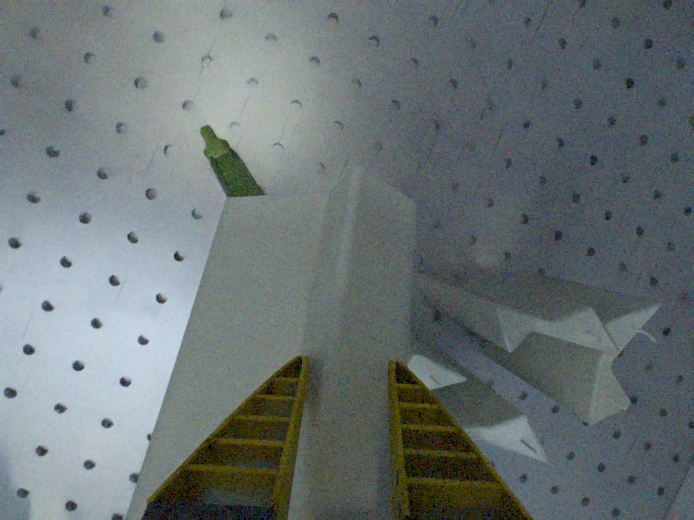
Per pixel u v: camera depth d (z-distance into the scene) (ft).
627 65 1.903
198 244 1.708
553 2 1.821
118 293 1.682
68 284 1.651
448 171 1.832
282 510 0.477
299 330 0.758
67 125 1.592
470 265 1.894
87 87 1.588
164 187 1.665
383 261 0.778
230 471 0.478
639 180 1.974
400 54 1.748
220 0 1.624
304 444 0.617
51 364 1.674
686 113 1.972
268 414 0.600
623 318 1.295
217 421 0.714
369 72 1.737
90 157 1.615
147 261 1.686
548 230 1.933
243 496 0.494
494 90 1.824
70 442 1.717
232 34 1.643
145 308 1.704
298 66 1.692
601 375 1.355
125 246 1.667
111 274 1.671
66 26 1.557
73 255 1.643
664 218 2.015
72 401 1.701
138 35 1.595
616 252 1.997
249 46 1.657
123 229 1.659
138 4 1.584
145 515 0.430
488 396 1.454
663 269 2.044
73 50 1.569
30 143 1.580
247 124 1.687
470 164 1.843
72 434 1.714
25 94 1.561
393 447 0.555
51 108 1.578
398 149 1.789
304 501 0.568
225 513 0.432
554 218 1.931
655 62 1.922
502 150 1.859
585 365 1.405
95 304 1.674
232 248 0.881
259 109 1.687
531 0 1.806
